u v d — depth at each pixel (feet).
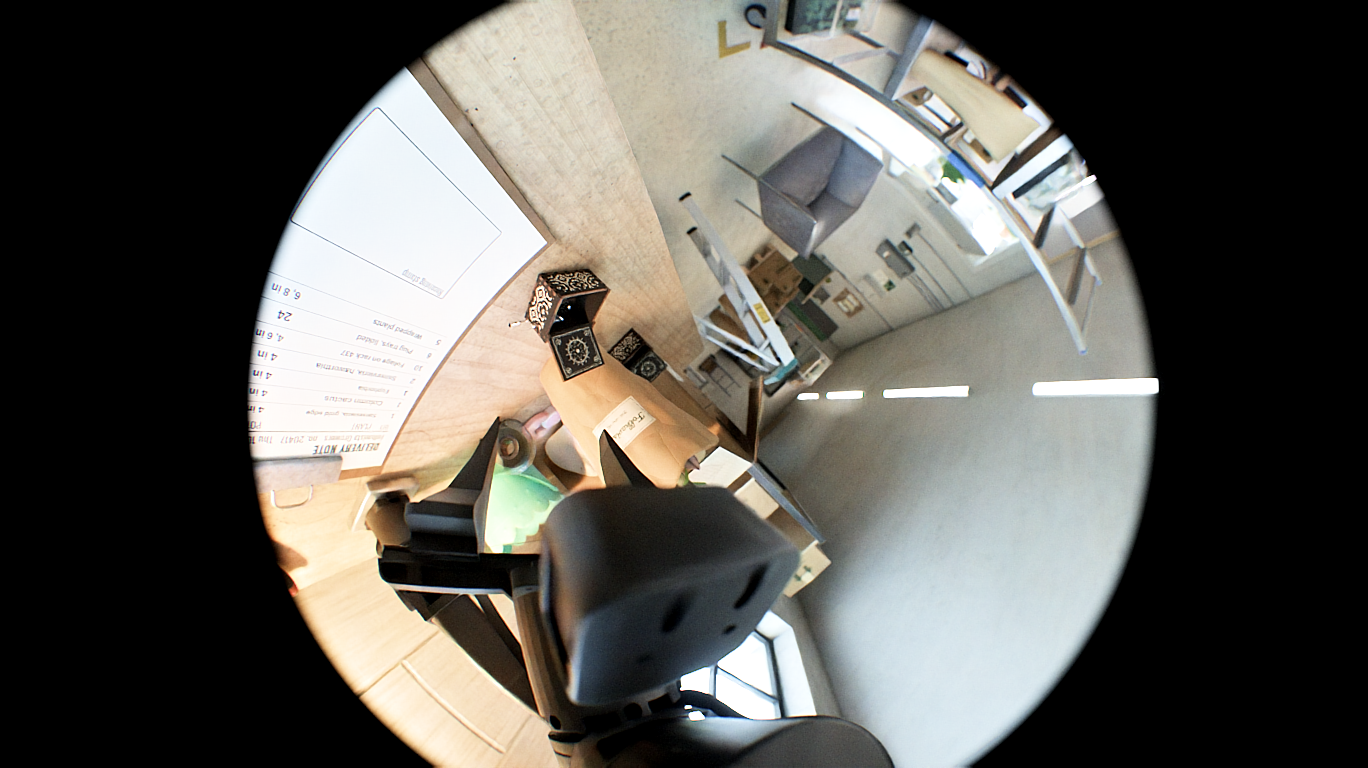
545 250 0.688
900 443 7.668
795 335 27.218
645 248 1.067
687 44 1.865
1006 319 6.222
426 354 0.565
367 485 0.576
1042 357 4.018
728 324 14.399
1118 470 1.356
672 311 1.902
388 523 0.620
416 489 0.827
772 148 5.282
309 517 0.357
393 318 0.406
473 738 0.502
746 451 2.101
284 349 0.178
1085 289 3.104
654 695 0.227
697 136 3.701
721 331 5.135
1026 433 3.551
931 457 5.944
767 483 4.445
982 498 3.713
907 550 4.470
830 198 5.649
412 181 0.247
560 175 0.509
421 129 0.188
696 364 24.500
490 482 0.425
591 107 0.391
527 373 1.120
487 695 0.762
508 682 0.527
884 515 5.916
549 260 0.734
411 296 0.417
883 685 2.474
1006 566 2.399
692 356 3.709
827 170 4.516
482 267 0.541
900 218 9.801
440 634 0.843
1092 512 1.530
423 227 0.334
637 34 1.473
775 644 4.028
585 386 1.143
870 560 5.106
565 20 0.175
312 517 0.370
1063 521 1.930
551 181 0.507
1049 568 1.737
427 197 0.296
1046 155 0.839
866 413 11.513
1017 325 5.523
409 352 0.507
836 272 17.741
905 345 13.291
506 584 0.302
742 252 10.422
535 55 0.212
